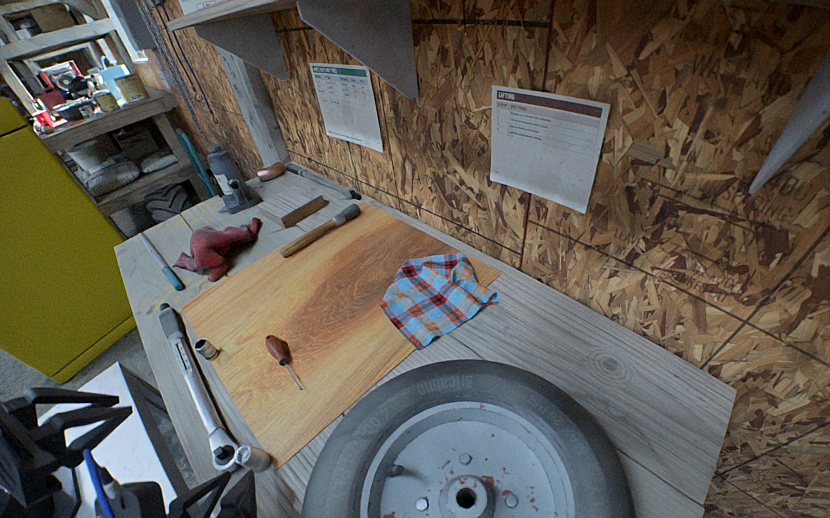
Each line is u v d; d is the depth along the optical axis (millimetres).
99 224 1431
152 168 2302
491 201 646
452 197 717
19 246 1162
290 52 783
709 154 346
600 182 467
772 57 255
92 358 1573
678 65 314
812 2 183
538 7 369
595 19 338
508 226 656
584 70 384
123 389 559
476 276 670
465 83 514
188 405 482
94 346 1569
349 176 974
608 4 319
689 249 431
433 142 651
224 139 1732
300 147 1089
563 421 368
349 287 659
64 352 1440
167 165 2375
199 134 2153
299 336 575
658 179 406
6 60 2000
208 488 335
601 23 337
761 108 286
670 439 430
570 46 376
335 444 359
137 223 2664
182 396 493
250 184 1037
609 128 410
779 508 565
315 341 566
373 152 813
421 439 393
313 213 872
